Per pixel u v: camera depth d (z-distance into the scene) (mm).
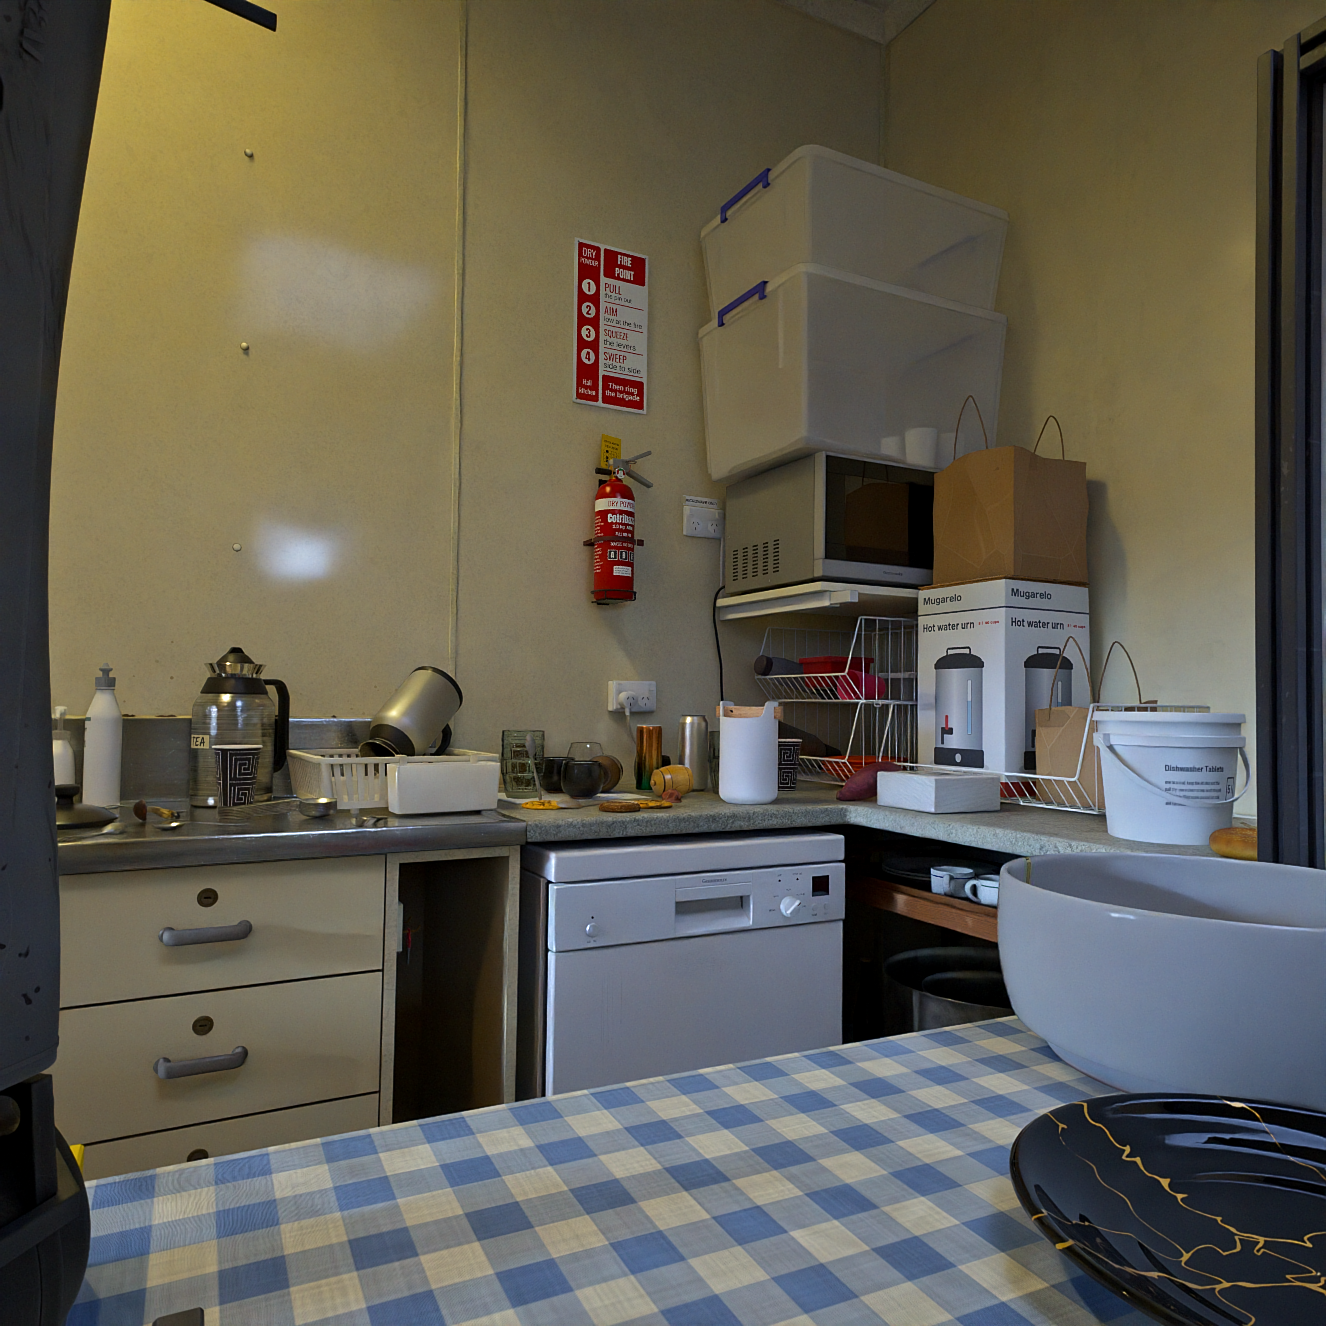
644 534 2352
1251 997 571
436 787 1664
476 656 2149
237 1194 501
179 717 1869
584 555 2277
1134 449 2004
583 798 1915
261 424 1954
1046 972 661
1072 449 2139
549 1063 1571
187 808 1734
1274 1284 426
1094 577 2079
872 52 2720
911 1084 655
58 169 152
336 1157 541
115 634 1827
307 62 2014
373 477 2054
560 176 2271
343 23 2050
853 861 2207
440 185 2137
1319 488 938
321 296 2014
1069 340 2155
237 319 1938
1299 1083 567
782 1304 415
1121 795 1452
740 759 1855
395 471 2076
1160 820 1409
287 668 1966
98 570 1817
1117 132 2066
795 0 2586
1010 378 2301
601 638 2292
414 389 2099
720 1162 540
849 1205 496
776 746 1886
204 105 1922
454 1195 501
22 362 145
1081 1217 453
